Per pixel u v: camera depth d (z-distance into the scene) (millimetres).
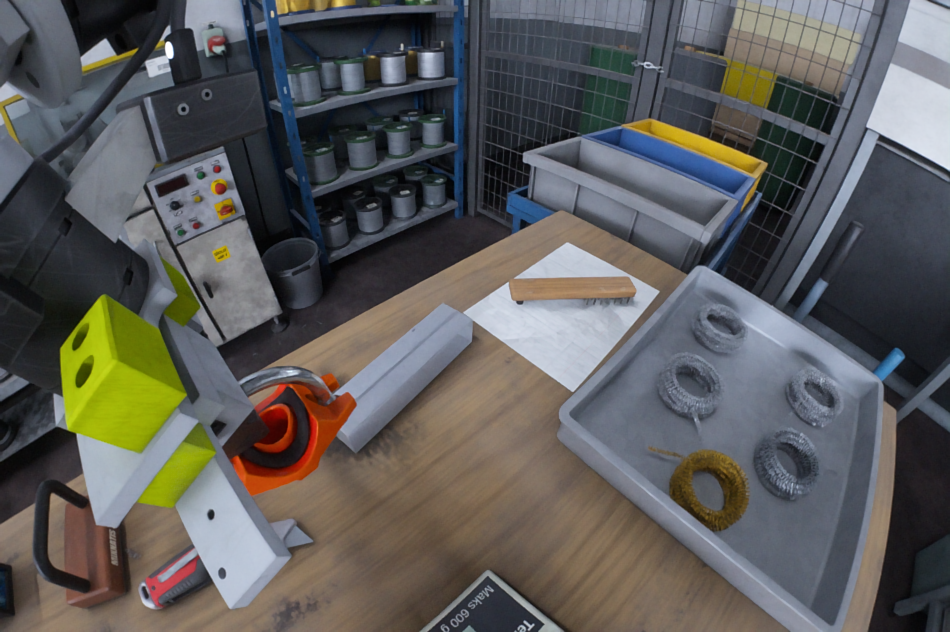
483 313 467
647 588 231
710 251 699
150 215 981
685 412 336
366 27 1694
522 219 864
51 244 65
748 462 300
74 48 58
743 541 244
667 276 528
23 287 57
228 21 1246
